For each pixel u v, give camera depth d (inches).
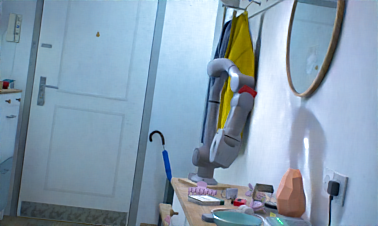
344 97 64.42
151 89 174.74
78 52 170.72
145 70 173.59
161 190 177.61
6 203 166.56
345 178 60.29
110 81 172.47
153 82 174.68
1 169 152.57
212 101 86.12
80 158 172.81
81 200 173.66
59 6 169.17
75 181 173.06
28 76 169.87
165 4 173.62
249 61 110.02
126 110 173.64
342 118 64.17
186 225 71.30
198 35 175.98
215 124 86.29
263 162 96.15
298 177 67.69
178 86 176.20
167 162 173.39
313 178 70.90
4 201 163.03
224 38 122.43
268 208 73.84
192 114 177.31
